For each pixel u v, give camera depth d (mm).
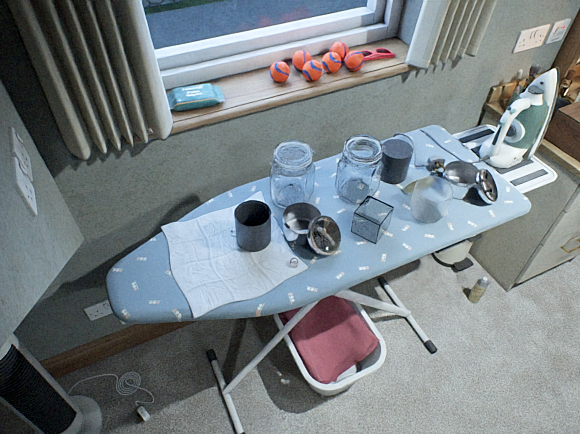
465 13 1413
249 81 1438
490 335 1974
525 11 1626
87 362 1850
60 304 1581
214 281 1087
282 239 1180
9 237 670
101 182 1316
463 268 2167
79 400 1750
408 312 1988
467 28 1468
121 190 1367
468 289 2136
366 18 1594
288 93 1393
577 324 2016
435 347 1900
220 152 1437
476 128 1550
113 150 1262
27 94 1063
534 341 1957
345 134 1641
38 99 1082
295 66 1458
